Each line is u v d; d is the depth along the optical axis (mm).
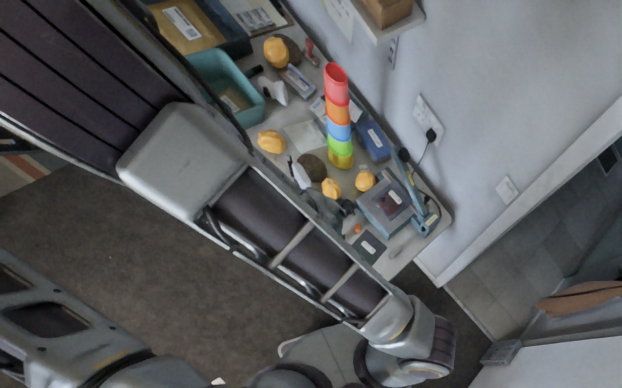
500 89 806
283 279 288
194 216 219
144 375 331
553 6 614
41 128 156
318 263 304
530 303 2525
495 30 710
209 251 1441
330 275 319
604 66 636
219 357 1451
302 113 1031
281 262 292
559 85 714
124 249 1293
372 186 1108
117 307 1278
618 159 3241
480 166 1048
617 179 3232
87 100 159
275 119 989
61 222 1203
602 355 1257
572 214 2833
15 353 297
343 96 822
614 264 2121
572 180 2847
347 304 361
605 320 1659
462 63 816
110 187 1276
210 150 202
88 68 153
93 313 334
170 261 1368
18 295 295
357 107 1108
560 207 2749
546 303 2074
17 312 296
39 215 1175
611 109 674
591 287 1784
